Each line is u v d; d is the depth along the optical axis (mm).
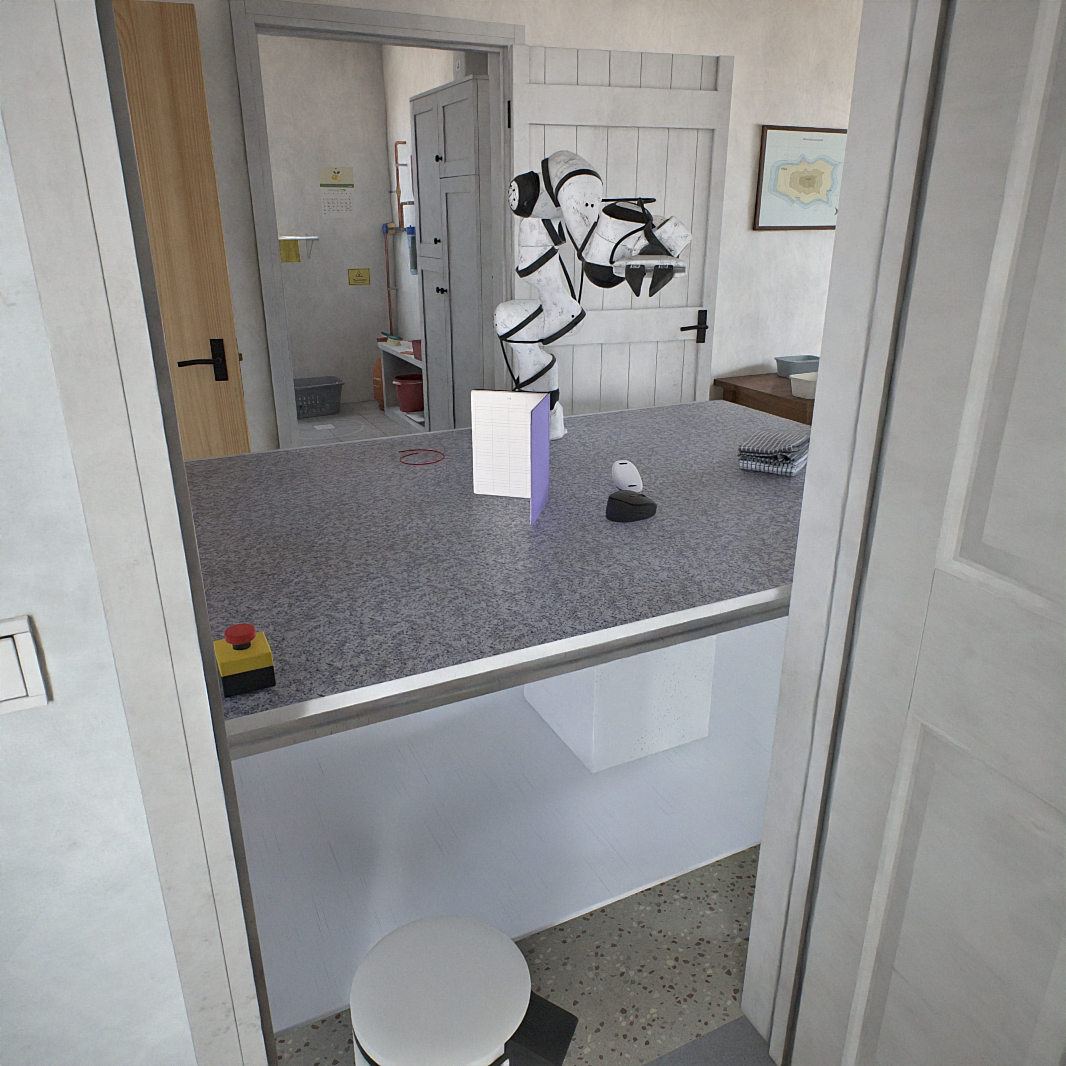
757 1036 1586
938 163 915
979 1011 1041
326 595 1418
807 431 2483
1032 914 950
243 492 1943
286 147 6102
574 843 1741
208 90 2609
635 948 1776
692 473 2082
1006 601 917
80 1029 826
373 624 1318
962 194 894
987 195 868
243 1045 907
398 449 2297
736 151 3507
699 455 2237
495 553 1593
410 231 5885
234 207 2746
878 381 1081
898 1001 1171
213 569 1522
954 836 1037
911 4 969
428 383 5020
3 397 625
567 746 2058
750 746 2057
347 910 1574
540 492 1793
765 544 1635
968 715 986
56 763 731
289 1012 1373
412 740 2082
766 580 1474
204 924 836
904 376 999
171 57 2372
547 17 2991
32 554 668
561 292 2267
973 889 1022
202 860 812
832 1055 1320
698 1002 1654
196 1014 867
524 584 1459
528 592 1429
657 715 1992
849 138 1077
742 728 2129
